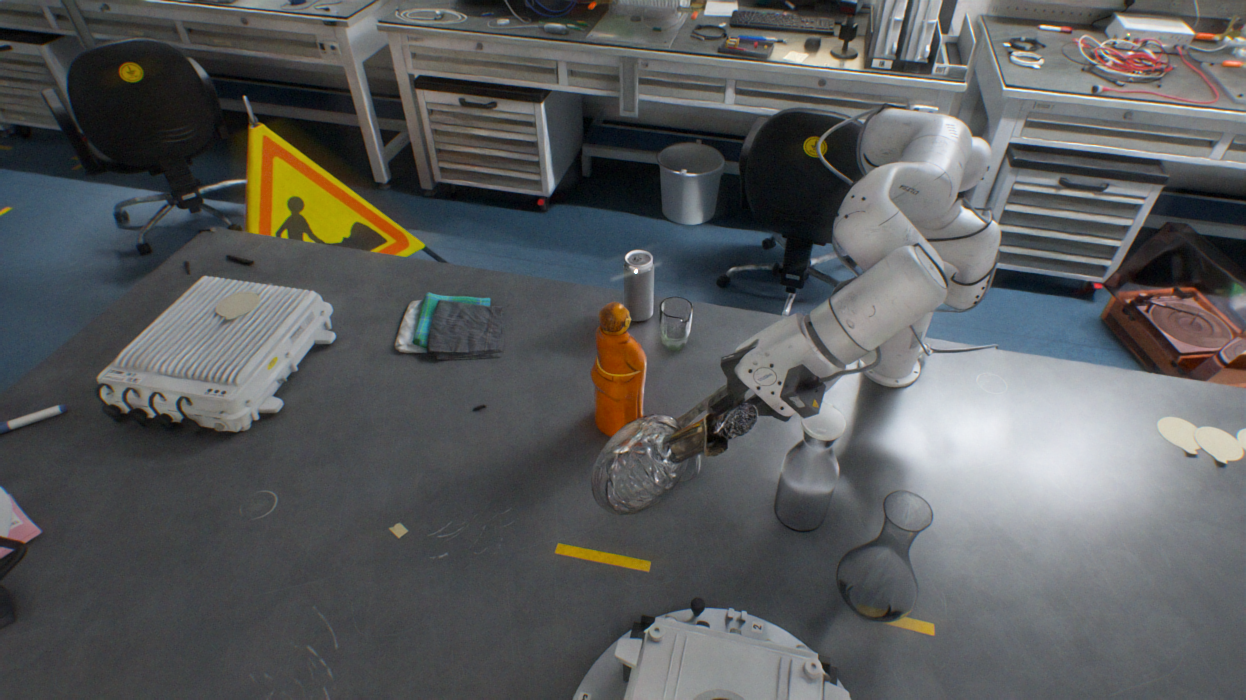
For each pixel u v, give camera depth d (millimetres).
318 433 1383
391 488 1292
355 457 1342
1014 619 1129
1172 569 1199
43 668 1049
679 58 2864
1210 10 3014
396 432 1388
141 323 1608
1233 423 1443
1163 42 2907
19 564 1171
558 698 1030
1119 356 2838
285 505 1262
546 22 3077
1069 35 3075
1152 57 2747
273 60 4162
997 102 2854
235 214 3476
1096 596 1161
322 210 2725
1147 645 1102
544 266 3209
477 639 1091
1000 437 1405
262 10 3141
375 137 3470
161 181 3691
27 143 3964
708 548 1213
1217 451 1386
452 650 1078
